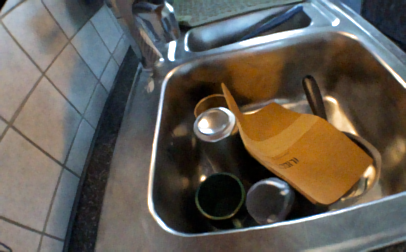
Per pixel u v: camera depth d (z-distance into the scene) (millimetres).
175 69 435
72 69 340
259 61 440
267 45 413
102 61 437
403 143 281
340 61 417
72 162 305
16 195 201
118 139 346
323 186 307
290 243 192
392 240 161
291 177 307
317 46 413
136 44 404
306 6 490
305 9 481
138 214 255
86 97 368
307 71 460
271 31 571
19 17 233
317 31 394
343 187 305
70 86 330
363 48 342
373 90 341
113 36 498
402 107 272
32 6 256
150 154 310
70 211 278
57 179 269
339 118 451
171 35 223
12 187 199
